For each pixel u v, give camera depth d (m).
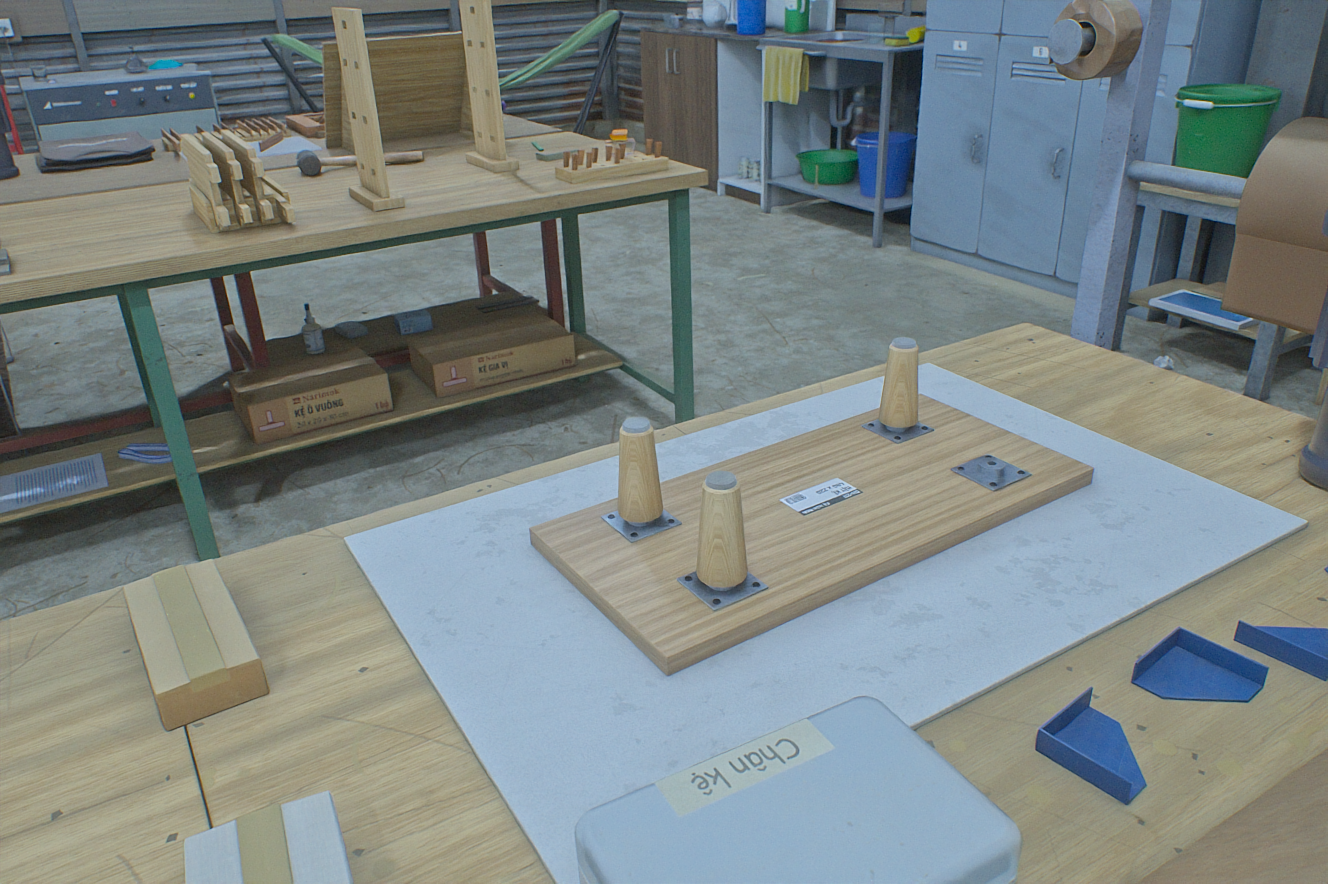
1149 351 3.366
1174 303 3.204
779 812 0.522
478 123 2.582
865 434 1.020
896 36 4.354
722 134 5.518
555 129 3.083
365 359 2.741
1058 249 3.845
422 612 0.802
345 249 2.111
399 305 4.090
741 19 5.066
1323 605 0.778
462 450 2.879
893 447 0.992
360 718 0.701
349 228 2.055
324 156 2.804
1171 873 0.528
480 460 2.818
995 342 1.301
